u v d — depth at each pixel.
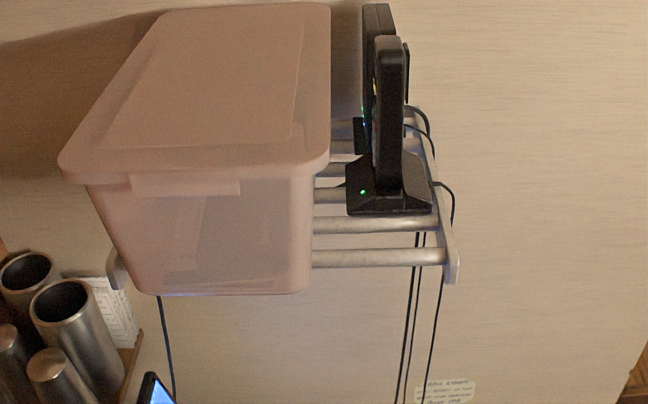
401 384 1.178
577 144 0.828
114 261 0.553
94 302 0.870
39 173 0.864
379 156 0.580
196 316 1.055
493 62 0.753
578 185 0.873
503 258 0.965
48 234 0.939
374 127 0.571
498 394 1.204
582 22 0.716
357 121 0.757
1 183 0.876
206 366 1.146
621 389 1.207
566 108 0.793
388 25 0.612
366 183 0.612
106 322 0.973
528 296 1.021
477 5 0.707
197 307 1.040
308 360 1.130
